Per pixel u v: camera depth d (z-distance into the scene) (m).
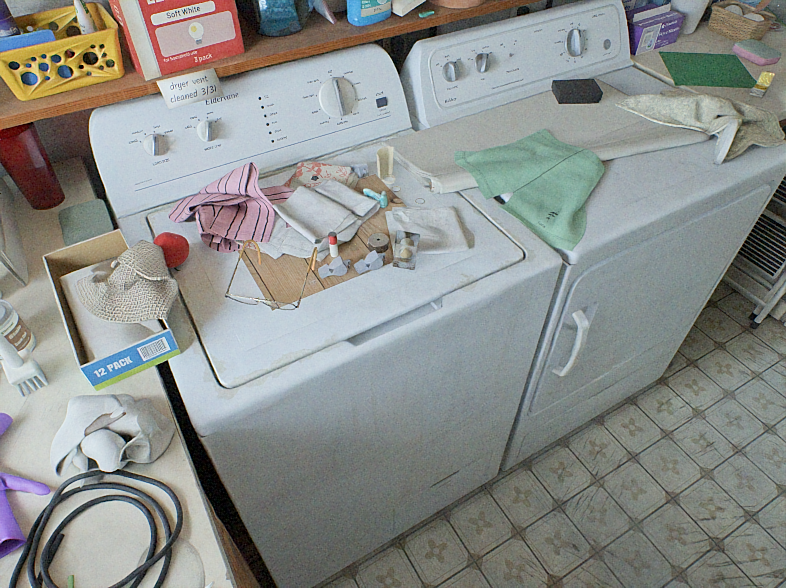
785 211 1.927
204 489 1.076
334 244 0.962
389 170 1.156
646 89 1.430
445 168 1.132
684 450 1.726
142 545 0.650
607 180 1.153
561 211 1.075
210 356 0.841
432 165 1.154
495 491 1.637
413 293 0.930
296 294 0.924
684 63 1.533
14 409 0.778
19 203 1.104
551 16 1.372
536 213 1.076
